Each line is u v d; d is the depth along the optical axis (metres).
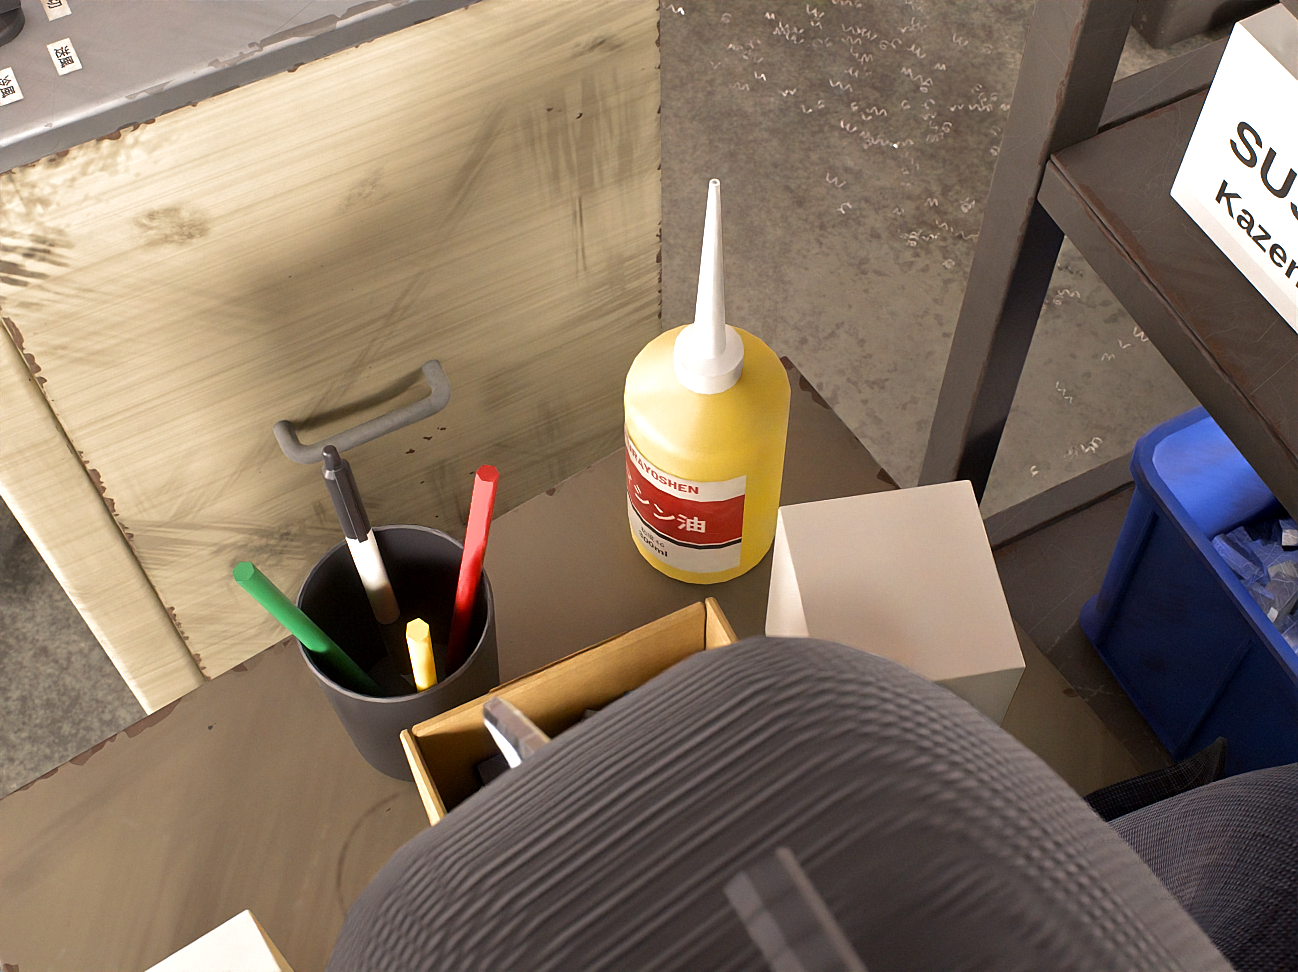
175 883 0.661
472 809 0.194
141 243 0.905
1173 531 0.932
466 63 0.910
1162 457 0.973
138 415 1.016
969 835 0.167
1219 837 0.413
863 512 0.622
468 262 1.045
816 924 0.153
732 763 0.177
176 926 0.652
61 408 0.979
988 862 0.165
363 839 0.669
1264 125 0.685
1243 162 0.707
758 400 0.638
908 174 2.026
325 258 0.982
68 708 1.688
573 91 0.966
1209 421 0.964
